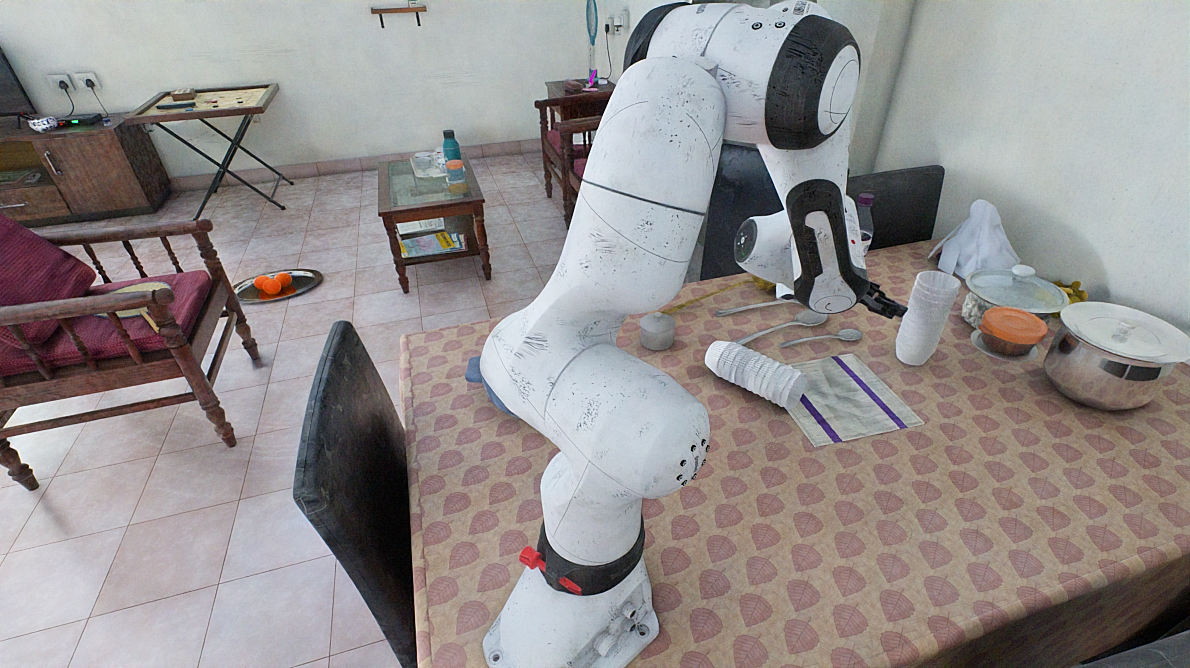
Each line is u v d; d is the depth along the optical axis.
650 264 0.466
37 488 1.881
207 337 1.969
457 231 3.109
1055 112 1.318
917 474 0.902
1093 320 1.018
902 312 1.001
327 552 1.667
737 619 0.717
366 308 2.763
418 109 4.294
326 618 1.505
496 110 4.466
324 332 2.600
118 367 1.753
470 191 2.792
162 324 1.709
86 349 1.701
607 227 0.461
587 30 4.356
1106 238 1.267
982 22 1.442
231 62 3.798
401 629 0.853
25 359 1.705
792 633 0.701
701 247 2.044
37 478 1.916
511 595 0.674
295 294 2.883
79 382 1.736
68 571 1.630
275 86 3.819
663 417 0.465
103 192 3.577
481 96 4.378
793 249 0.840
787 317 1.274
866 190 1.494
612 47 3.991
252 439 2.050
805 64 0.442
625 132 0.446
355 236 3.433
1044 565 0.771
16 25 3.391
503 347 0.556
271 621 1.501
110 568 1.636
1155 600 0.873
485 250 2.864
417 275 3.025
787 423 1.000
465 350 1.192
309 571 1.618
